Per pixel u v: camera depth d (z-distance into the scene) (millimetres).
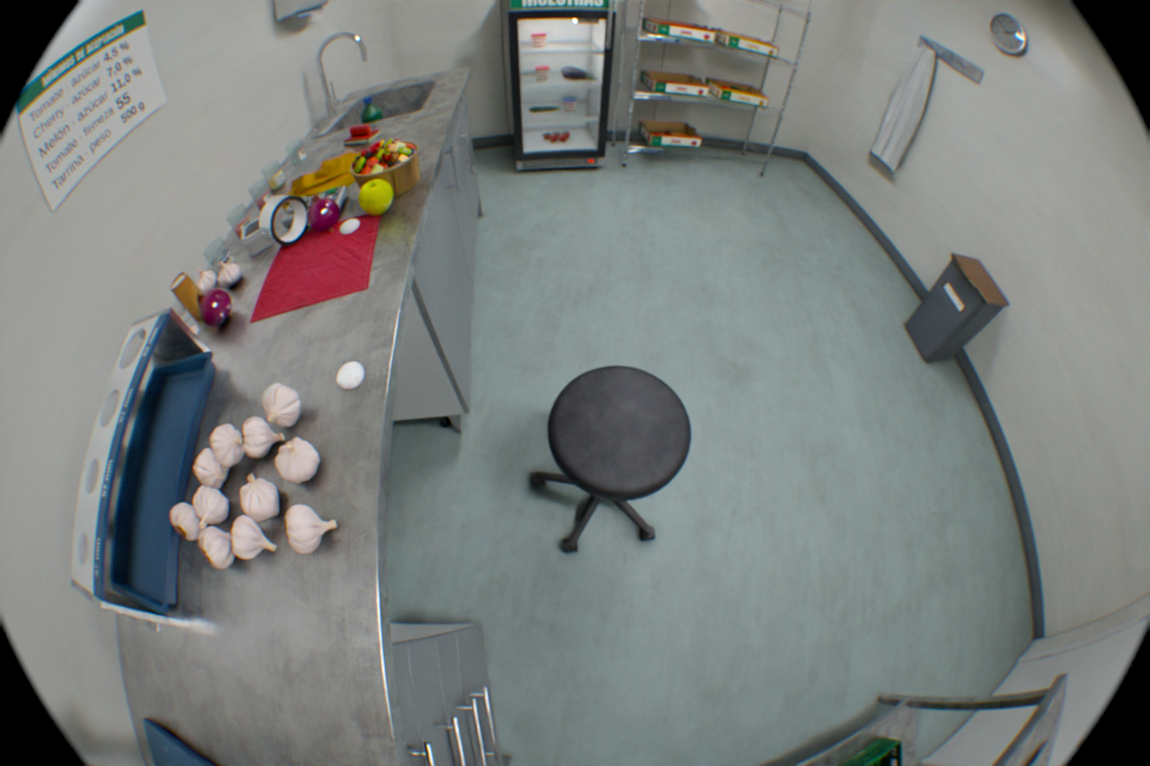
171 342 437
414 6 1585
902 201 1961
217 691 233
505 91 2304
